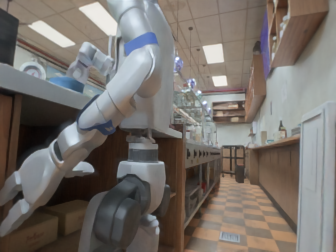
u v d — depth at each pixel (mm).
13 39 430
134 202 427
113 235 394
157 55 361
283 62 2336
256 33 4911
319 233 969
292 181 2439
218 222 2622
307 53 1931
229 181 6511
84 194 1008
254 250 1869
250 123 8821
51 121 962
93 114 351
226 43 5451
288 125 2679
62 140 358
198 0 3930
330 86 1466
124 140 951
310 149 1175
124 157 942
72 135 360
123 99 343
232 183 6096
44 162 364
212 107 9368
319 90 1665
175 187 1672
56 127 1131
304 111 2044
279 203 3165
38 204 363
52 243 679
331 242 927
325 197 959
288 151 2630
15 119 448
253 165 6007
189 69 7323
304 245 1186
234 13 4242
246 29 4775
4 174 427
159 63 360
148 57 351
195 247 1905
